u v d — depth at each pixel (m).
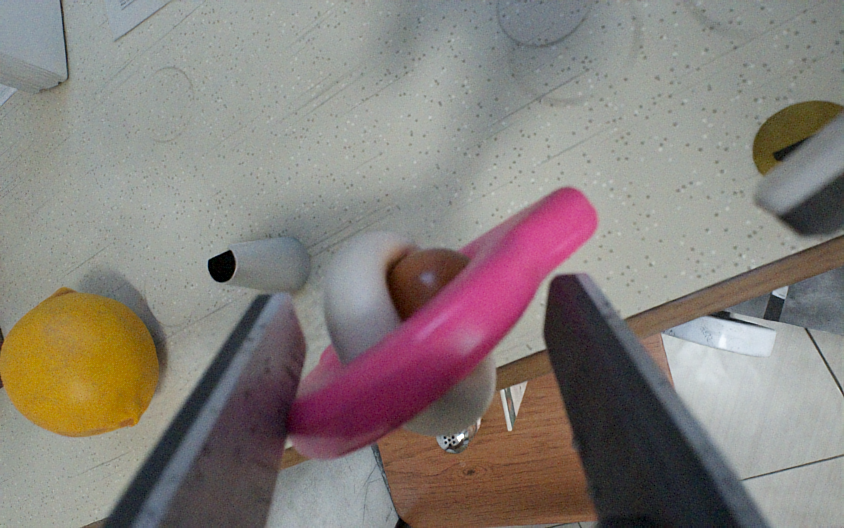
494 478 0.505
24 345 0.224
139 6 0.291
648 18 0.186
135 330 0.256
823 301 0.623
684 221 0.181
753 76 0.173
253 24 0.259
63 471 0.316
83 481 0.309
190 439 0.059
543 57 0.201
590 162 0.193
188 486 0.054
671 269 0.182
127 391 0.240
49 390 0.219
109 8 0.301
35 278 0.329
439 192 0.218
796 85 0.168
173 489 0.052
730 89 0.175
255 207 0.257
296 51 0.248
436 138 0.218
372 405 0.074
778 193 0.050
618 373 0.064
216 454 0.061
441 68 0.218
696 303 0.179
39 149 0.328
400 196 0.225
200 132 0.273
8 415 0.339
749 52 0.173
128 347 0.245
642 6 0.186
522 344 0.203
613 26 0.190
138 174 0.291
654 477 0.051
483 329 0.076
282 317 0.091
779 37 0.170
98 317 0.243
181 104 0.278
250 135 0.259
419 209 0.221
